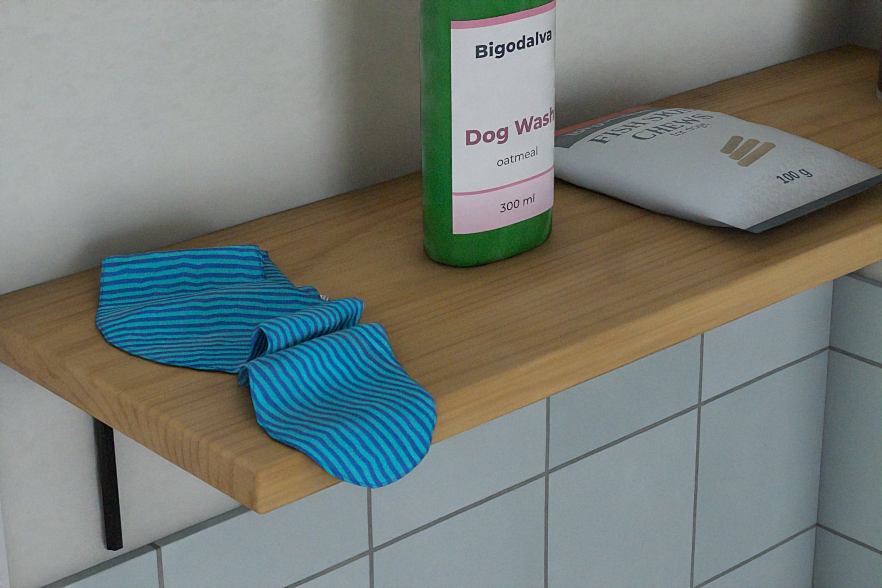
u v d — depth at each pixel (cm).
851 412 147.0
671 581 141.8
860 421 146.6
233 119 104.6
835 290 145.1
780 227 105.1
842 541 151.1
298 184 108.9
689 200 104.7
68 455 103.5
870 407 145.5
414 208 108.6
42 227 98.4
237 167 105.7
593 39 121.6
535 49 98.0
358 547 118.9
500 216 99.7
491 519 126.5
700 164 106.8
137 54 99.3
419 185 112.1
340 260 101.4
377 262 101.1
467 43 95.4
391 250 102.7
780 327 142.0
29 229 97.9
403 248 102.9
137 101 100.1
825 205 105.2
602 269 99.8
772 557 149.8
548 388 90.7
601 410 130.9
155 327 92.4
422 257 101.7
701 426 138.9
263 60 104.8
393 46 110.7
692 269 99.7
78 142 98.4
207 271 96.5
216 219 105.7
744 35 131.4
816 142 118.5
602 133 112.3
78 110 97.9
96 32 97.3
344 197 110.4
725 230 104.8
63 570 105.4
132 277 96.6
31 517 103.0
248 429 83.4
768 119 122.8
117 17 97.9
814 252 102.0
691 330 96.7
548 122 100.4
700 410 138.3
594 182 109.5
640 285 97.8
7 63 94.5
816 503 151.8
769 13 132.5
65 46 96.4
